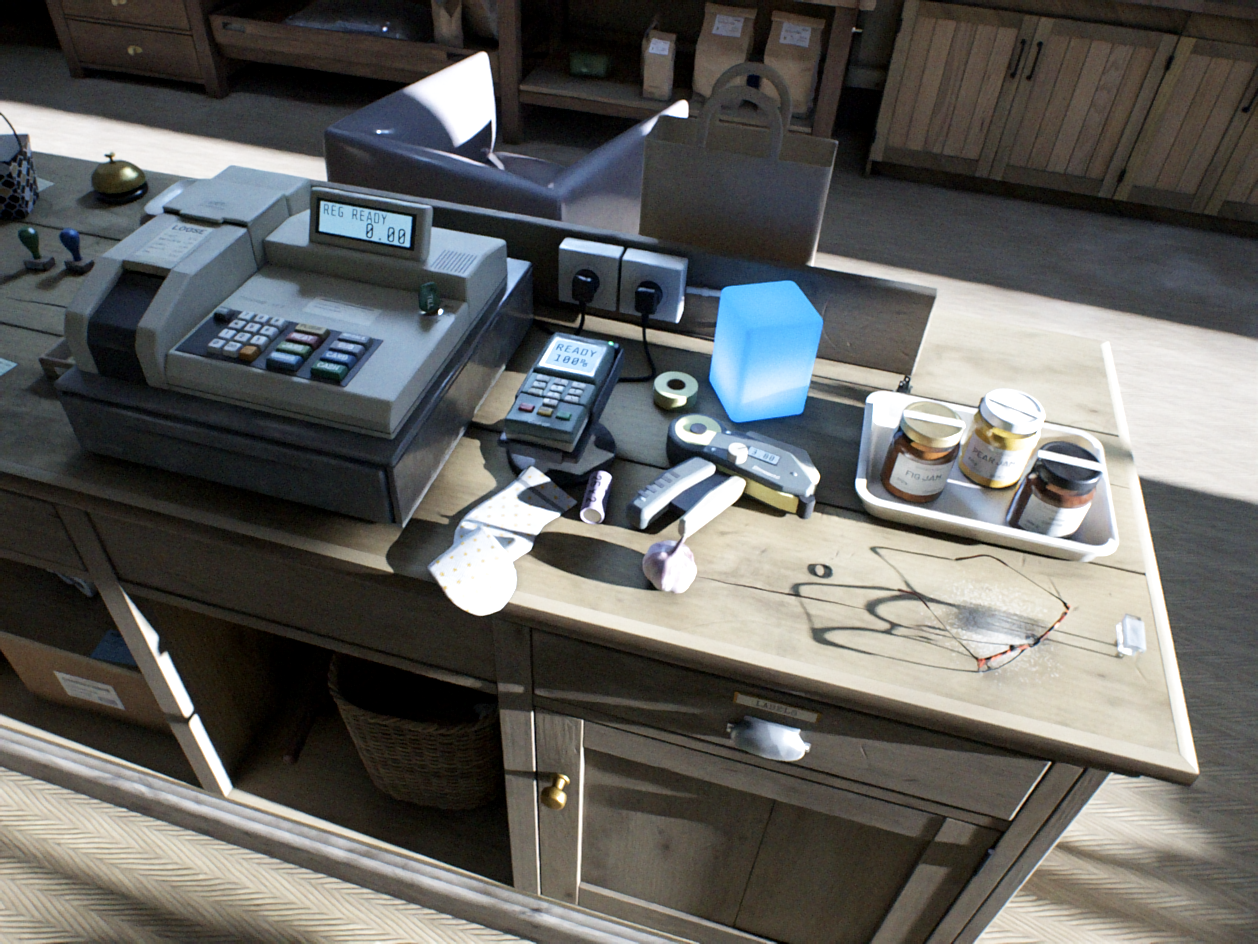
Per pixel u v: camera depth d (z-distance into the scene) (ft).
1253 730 6.303
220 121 13.125
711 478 3.430
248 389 3.141
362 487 3.123
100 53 13.754
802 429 3.792
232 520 3.282
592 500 3.311
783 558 3.259
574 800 4.062
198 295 3.299
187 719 4.649
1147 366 9.529
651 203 4.154
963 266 10.904
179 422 3.194
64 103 13.420
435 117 8.004
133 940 5.008
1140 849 5.637
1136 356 9.658
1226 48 10.354
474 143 8.432
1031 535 3.230
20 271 4.441
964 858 3.510
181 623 4.490
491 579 3.088
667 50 11.709
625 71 12.859
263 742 5.455
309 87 14.196
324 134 7.399
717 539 3.314
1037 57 10.855
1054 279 10.775
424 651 3.620
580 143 13.030
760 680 3.055
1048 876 5.492
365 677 5.166
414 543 3.238
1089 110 11.200
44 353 3.789
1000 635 3.043
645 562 3.091
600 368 3.432
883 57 13.146
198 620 4.626
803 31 11.344
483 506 3.370
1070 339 4.376
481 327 3.629
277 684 5.578
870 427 3.637
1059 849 5.621
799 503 3.346
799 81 11.535
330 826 5.093
